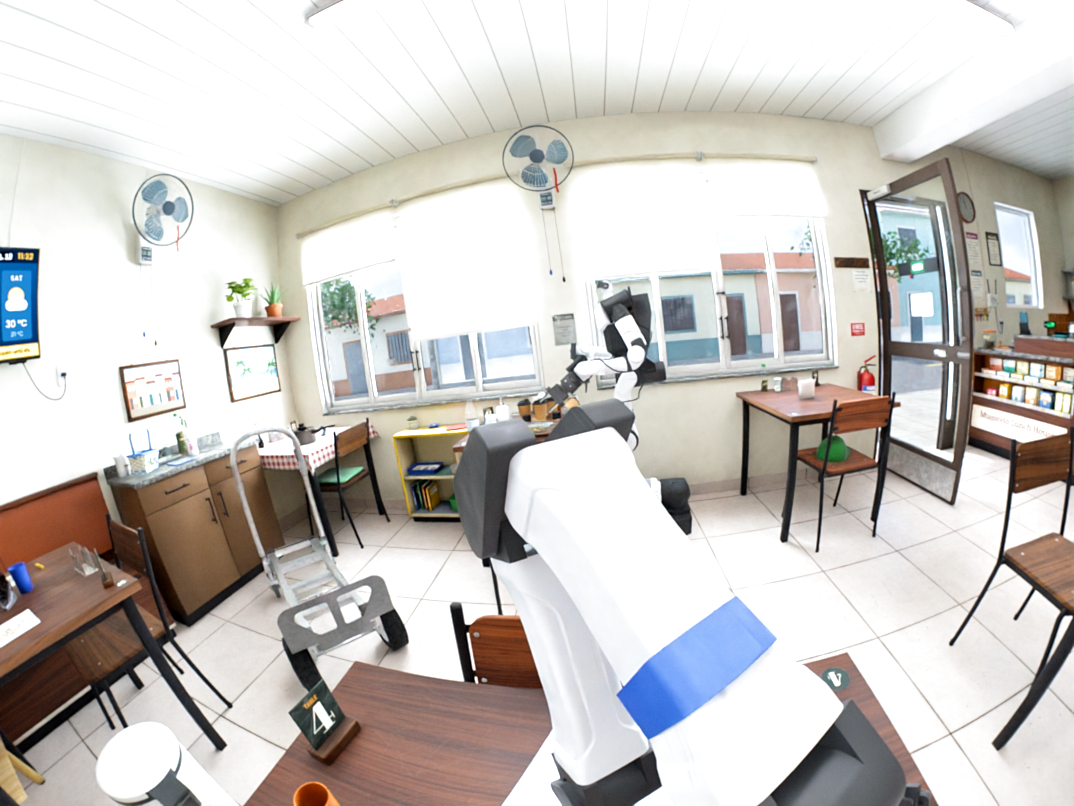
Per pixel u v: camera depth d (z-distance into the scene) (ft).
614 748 0.658
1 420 2.418
